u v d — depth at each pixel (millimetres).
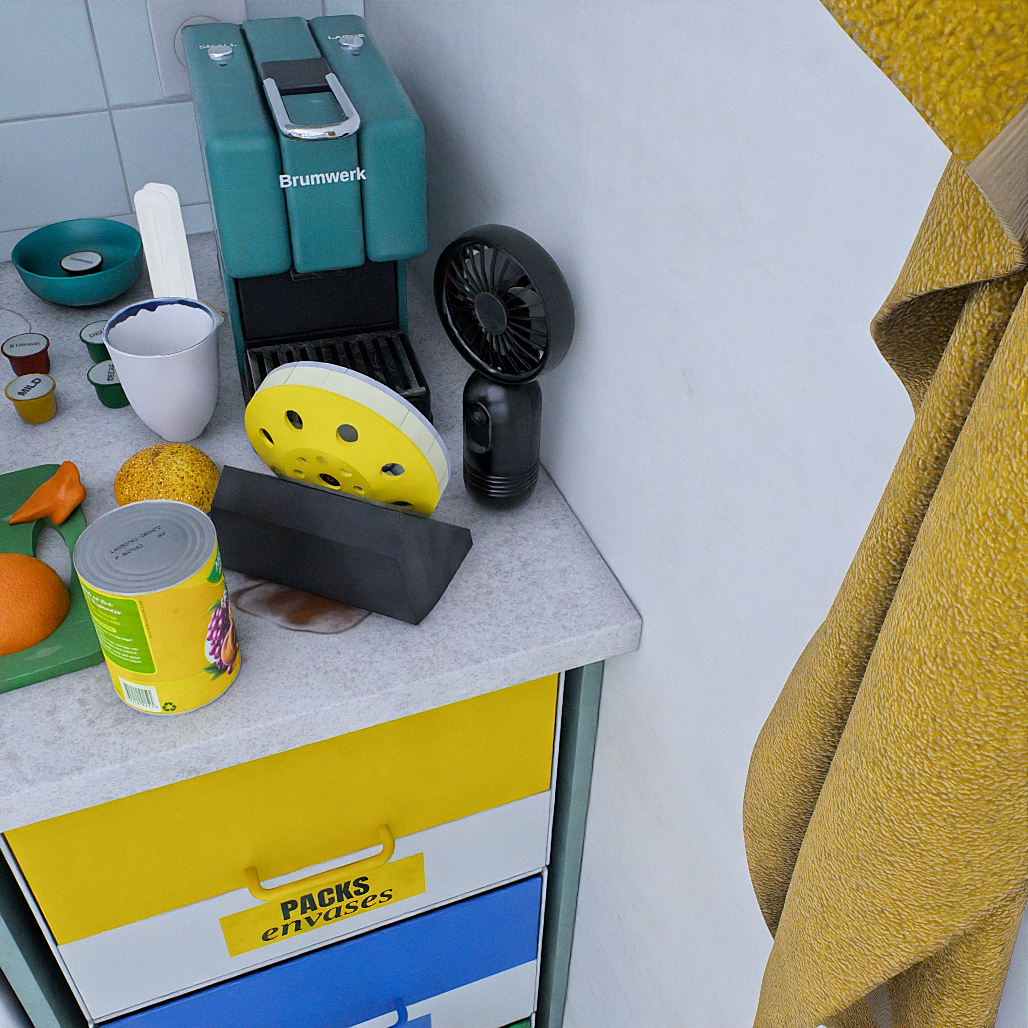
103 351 906
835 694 380
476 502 787
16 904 790
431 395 900
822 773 413
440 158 908
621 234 624
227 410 878
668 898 796
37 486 787
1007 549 257
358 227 723
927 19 208
